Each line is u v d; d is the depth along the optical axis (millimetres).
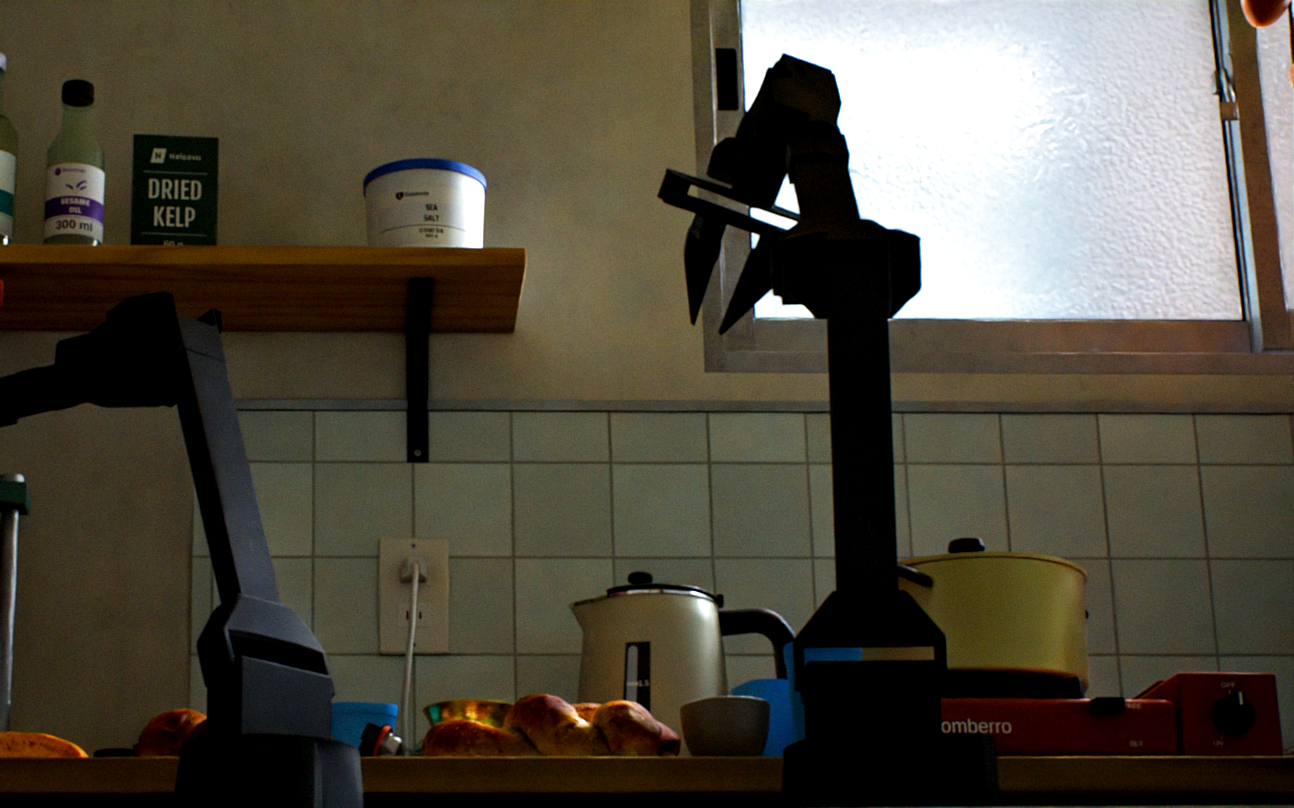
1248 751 2228
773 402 2744
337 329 2748
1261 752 2228
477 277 2611
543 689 2648
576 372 2757
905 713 1824
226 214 2799
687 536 2700
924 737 1644
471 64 2861
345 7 2877
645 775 2120
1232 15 2915
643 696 2428
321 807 1714
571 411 2738
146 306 1981
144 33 2860
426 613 2659
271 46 2860
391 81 2852
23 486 2444
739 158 2263
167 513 2697
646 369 2760
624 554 2693
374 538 2690
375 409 2729
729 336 2819
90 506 2697
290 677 1839
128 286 2628
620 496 2711
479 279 2616
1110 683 2667
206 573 2673
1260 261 2827
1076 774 2131
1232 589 2701
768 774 2123
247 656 1814
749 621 2500
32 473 2706
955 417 2748
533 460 2720
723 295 2829
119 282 2618
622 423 2735
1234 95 2889
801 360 2769
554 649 2660
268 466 2710
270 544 2685
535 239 2801
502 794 2116
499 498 2707
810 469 2726
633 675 2439
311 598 2669
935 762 1639
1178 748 2227
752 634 2671
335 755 1789
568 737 2204
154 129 2826
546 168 2826
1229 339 2837
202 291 2643
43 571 2675
